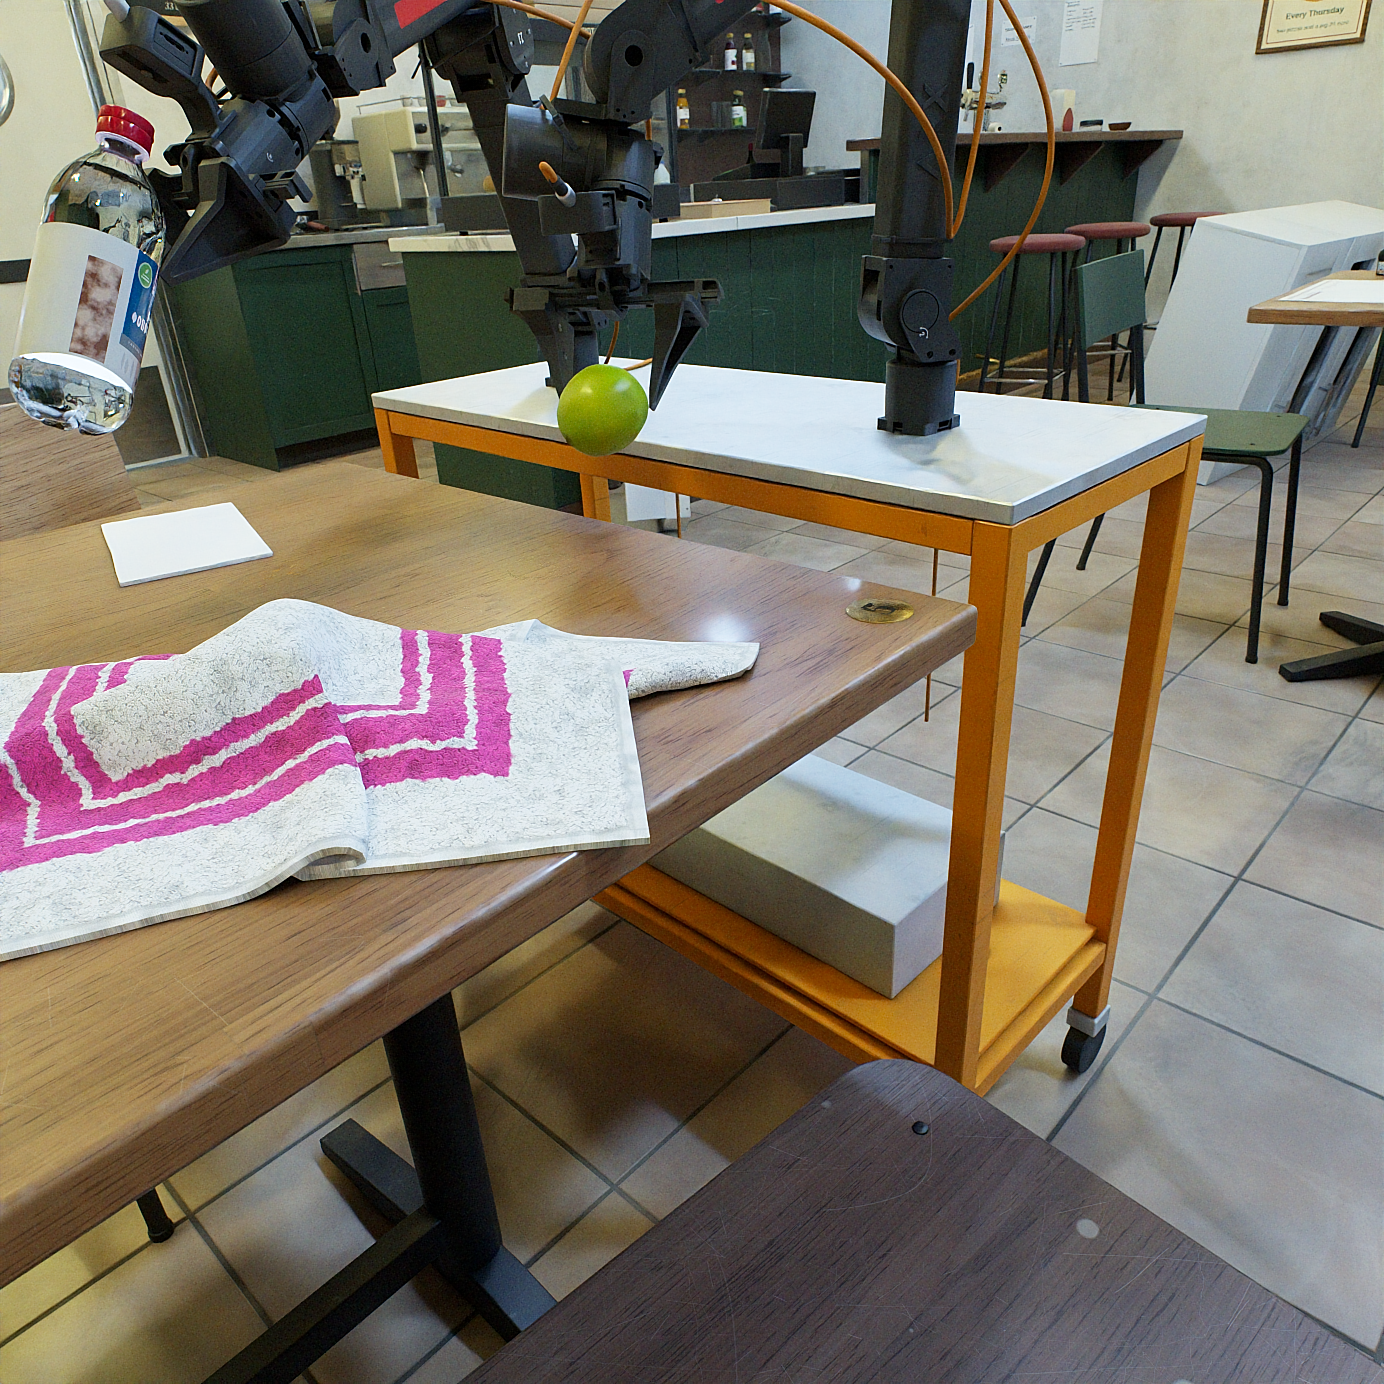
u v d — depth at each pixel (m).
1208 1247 1.046
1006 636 0.754
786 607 0.650
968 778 0.817
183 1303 1.051
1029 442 0.858
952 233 0.829
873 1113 0.658
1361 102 4.777
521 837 0.426
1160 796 1.792
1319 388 3.738
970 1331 0.531
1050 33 5.556
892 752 1.978
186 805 0.461
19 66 3.892
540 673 0.527
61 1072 0.327
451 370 3.280
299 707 0.473
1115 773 1.075
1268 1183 1.107
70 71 4.010
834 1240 0.580
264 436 4.357
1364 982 1.366
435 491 0.960
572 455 1.028
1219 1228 1.064
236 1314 1.038
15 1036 0.343
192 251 0.670
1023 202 4.706
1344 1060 1.251
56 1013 0.351
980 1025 0.944
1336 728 1.968
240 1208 1.148
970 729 0.798
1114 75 5.422
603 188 0.771
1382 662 2.138
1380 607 2.475
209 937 0.384
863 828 1.184
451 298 3.146
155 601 0.726
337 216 4.605
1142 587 0.983
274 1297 1.052
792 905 1.134
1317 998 1.345
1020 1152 0.626
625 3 0.723
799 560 3.009
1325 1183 1.104
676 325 0.769
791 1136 0.645
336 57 0.736
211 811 0.456
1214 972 1.398
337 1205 1.145
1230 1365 0.509
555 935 1.543
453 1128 0.917
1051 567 2.843
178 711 0.465
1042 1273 0.557
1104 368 5.550
